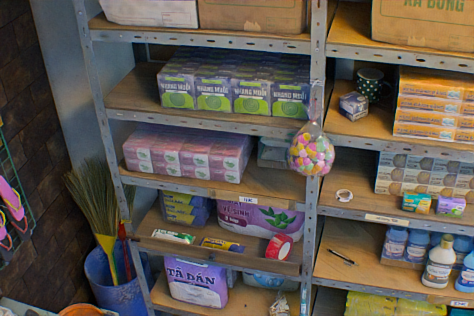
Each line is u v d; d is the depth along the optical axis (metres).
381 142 1.534
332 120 1.618
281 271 1.989
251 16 1.439
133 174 1.940
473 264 1.750
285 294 2.428
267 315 2.333
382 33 1.357
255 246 2.126
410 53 1.341
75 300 2.732
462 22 1.262
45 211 2.381
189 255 2.094
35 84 2.179
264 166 1.934
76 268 2.713
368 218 1.724
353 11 1.582
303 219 2.117
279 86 1.579
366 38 1.402
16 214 2.052
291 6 1.387
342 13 1.569
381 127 1.573
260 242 2.143
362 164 1.916
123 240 2.615
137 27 1.558
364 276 1.955
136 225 2.693
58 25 2.076
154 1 1.495
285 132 1.617
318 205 1.758
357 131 1.561
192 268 2.258
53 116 2.349
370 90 1.656
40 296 2.399
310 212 1.781
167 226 2.250
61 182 2.486
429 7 1.267
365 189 1.797
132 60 2.077
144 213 2.616
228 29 1.486
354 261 2.023
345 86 1.797
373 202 1.739
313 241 1.859
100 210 2.415
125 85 1.891
